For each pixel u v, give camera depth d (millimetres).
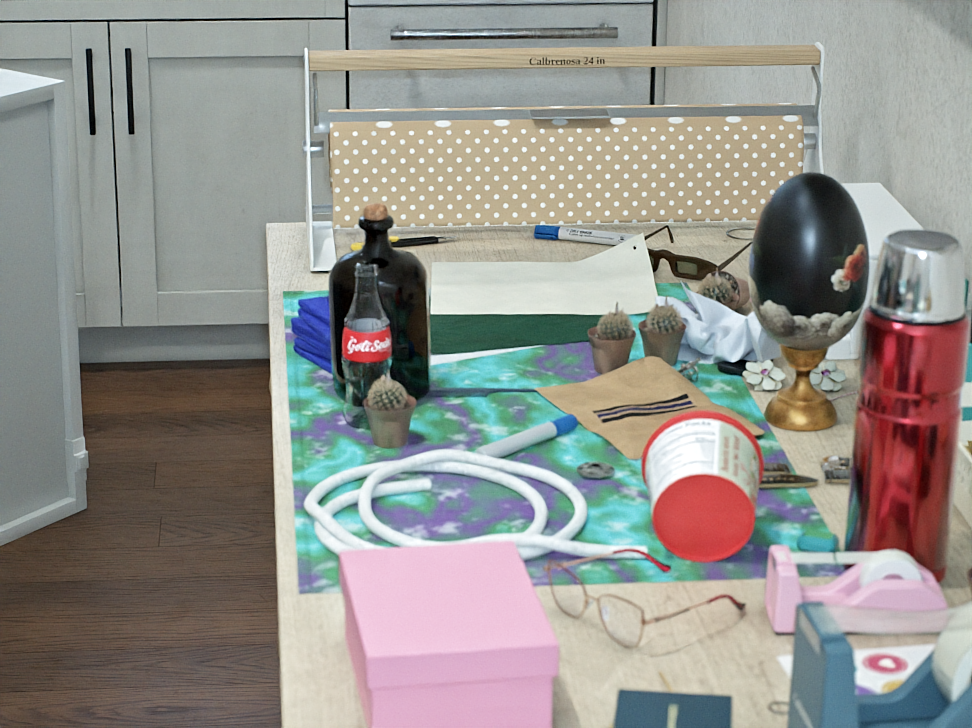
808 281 2403
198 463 4339
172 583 3852
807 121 3053
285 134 4649
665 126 3032
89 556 3949
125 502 4165
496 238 3137
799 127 3047
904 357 2043
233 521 4091
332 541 2178
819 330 2429
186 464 4334
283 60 4599
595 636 2026
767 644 2014
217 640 3659
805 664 1810
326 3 4562
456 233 3157
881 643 2018
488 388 2588
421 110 3029
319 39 4584
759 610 2077
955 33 2735
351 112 3006
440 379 2621
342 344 2460
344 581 1959
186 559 3941
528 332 2771
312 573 2138
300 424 2488
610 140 3020
